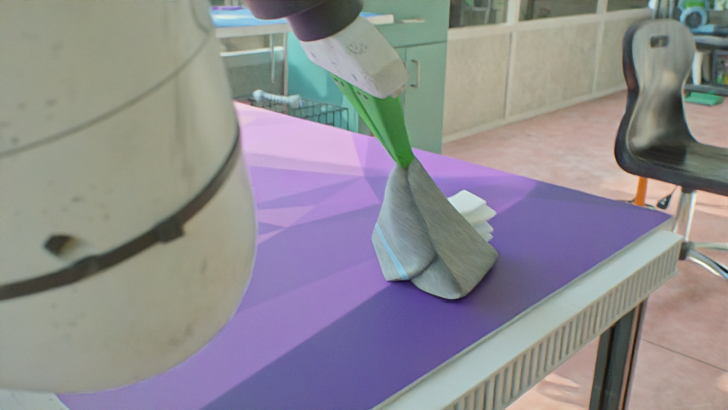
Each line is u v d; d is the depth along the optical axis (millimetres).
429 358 508
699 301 2093
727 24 5502
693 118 4525
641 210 815
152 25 165
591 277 648
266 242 708
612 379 858
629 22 5334
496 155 3611
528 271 652
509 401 530
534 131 4126
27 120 151
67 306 181
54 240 169
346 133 1148
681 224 2163
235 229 219
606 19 4978
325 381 478
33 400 431
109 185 170
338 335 536
